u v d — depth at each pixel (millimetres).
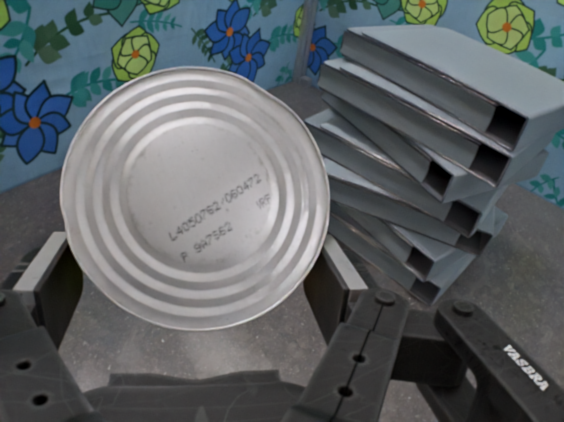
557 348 433
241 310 115
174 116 120
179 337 400
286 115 129
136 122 117
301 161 128
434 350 96
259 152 125
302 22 832
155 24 585
